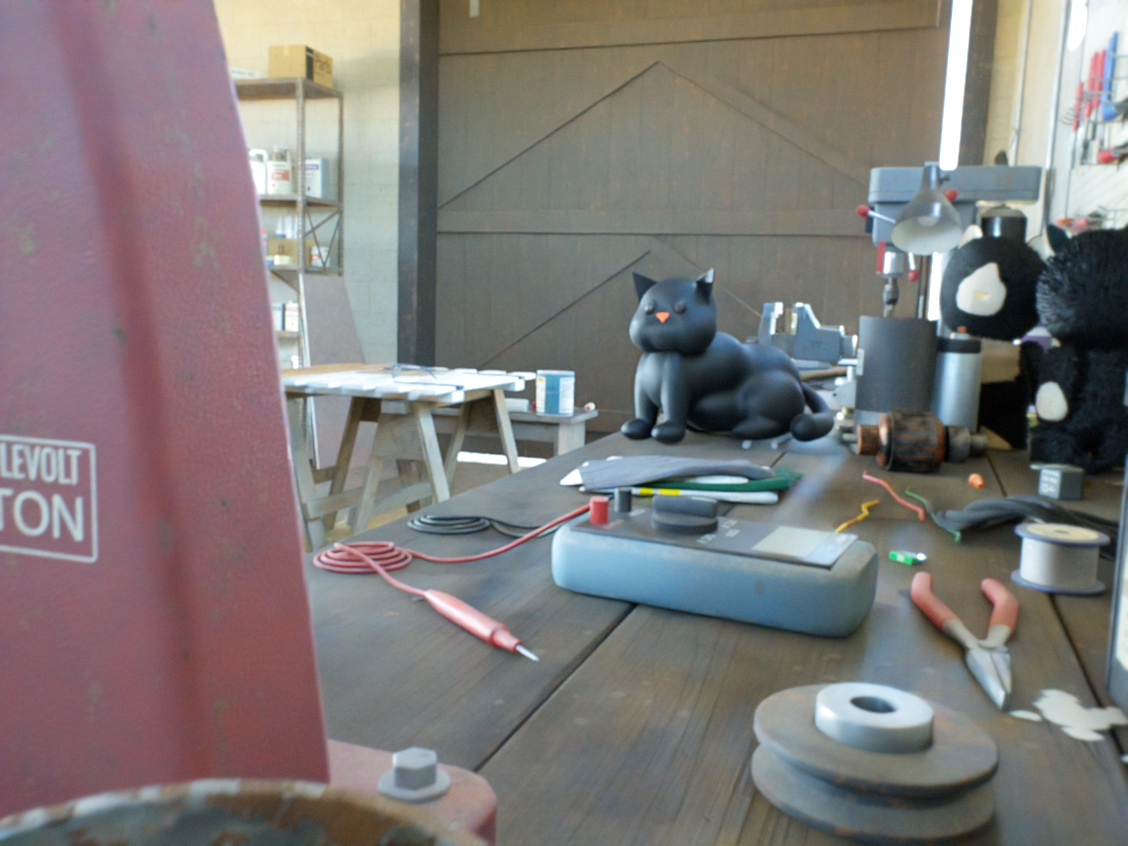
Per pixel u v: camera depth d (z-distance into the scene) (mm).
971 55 5223
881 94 5685
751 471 898
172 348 243
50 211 235
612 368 6375
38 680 252
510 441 4196
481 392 4067
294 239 6381
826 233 5824
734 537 575
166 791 134
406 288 6430
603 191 6270
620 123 6189
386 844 131
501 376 4043
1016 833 339
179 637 241
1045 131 3468
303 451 3736
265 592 269
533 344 6533
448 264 6670
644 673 470
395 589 592
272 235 6727
